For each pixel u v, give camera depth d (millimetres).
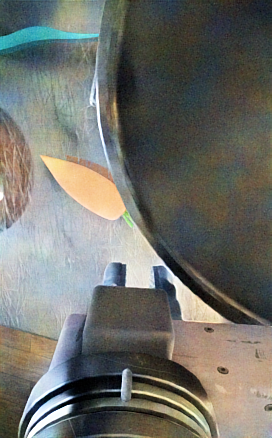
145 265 410
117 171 187
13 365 1735
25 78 393
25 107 401
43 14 371
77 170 366
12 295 472
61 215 423
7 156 423
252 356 142
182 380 116
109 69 177
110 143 184
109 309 131
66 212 420
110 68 178
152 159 191
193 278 193
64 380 113
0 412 1838
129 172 195
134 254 411
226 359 139
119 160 186
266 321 196
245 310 197
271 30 162
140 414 100
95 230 416
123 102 188
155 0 172
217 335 154
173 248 200
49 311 462
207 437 115
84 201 367
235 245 191
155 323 125
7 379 1768
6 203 439
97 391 108
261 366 137
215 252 195
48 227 432
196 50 172
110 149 185
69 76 380
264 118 172
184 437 99
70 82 381
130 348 120
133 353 120
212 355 140
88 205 370
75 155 400
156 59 178
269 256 187
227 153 180
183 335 152
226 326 161
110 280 214
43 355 1670
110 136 183
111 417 98
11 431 1851
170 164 189
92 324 122
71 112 389
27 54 386
